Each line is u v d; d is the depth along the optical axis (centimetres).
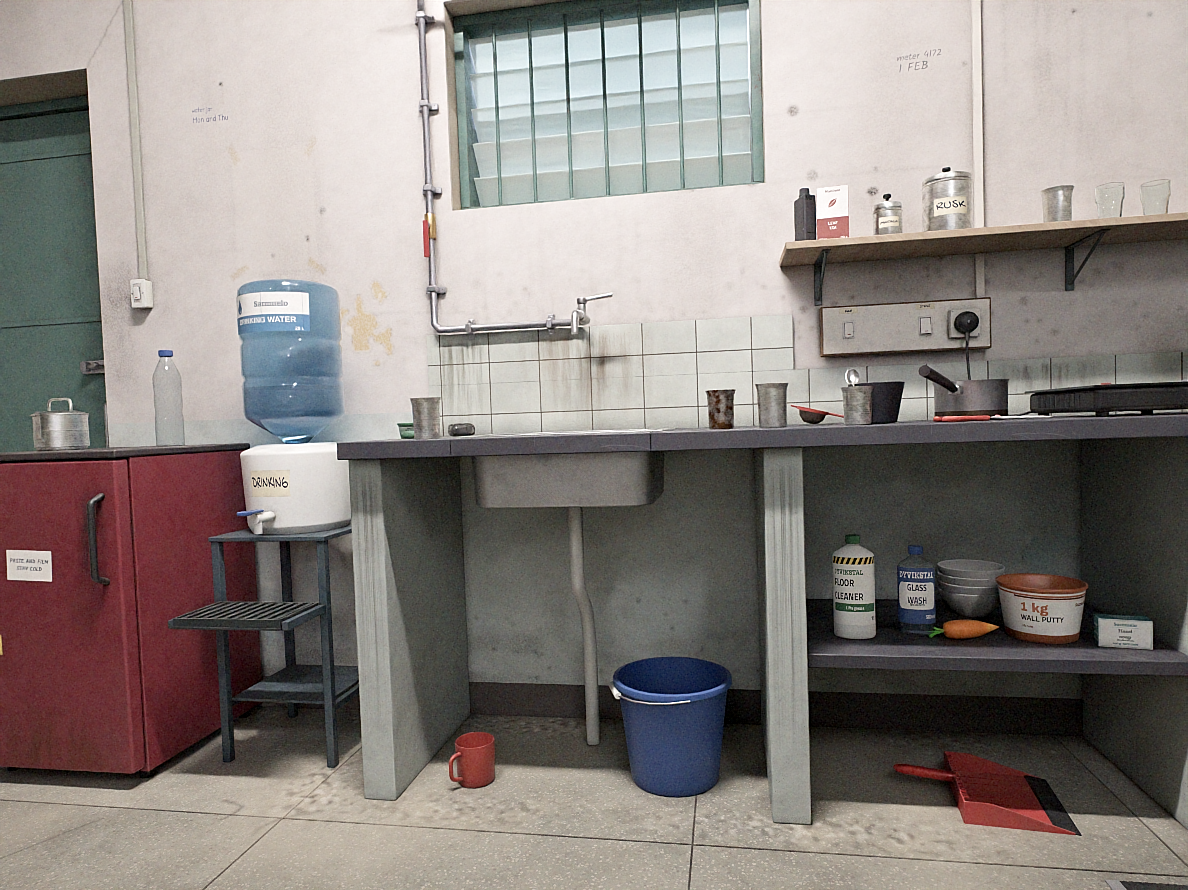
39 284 265.5
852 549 167.0
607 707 217.5
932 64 194.6
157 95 234.1
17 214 265.8
